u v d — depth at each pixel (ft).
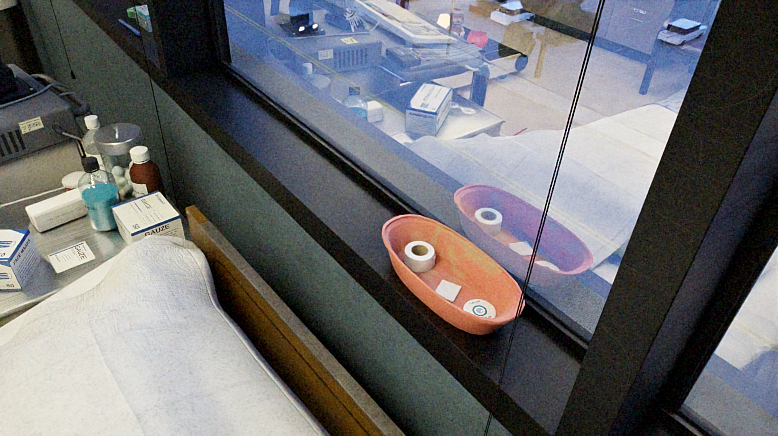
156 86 4.833
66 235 4.317
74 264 4.062
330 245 3.048
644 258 1.474
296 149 3.611
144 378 2.510
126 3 5.804
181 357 2.719
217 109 4.009
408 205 3.080
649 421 2.126
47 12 8.296
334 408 2.994
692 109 1.239
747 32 1.101
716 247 1.448
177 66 4.407
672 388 2.041
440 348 2.487
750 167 1.263
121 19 5.416
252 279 3.343
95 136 4.385
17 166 4.670
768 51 1.084
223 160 4.066
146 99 5.285
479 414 2.444
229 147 3.819
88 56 6.894
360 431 2.816
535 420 2.112
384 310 2.829
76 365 2.543
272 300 3.214
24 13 9.507
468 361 2.339
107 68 6.229
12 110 4.596
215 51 4.490
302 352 3.066
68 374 2.506
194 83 4.338
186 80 4.375
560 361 2.335
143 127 5.813
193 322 2.983
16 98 4.728
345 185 3.306
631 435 2.076
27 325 3.176
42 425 2.314
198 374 2.673
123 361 2.566
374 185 3.232
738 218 1.439
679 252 1.387
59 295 3.442
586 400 1.846
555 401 2.180
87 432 2.275
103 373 2.501
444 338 2.430
